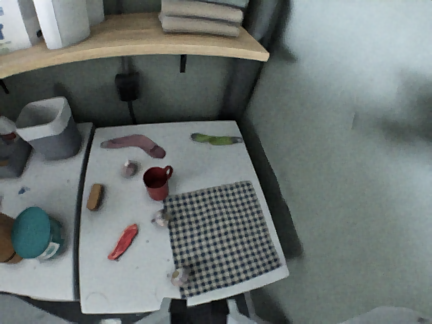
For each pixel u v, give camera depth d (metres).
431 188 0.217
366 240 0.370
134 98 0.743
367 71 0.338
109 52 0.325
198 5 0.351
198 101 0.957
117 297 0.396
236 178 0.709
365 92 0.357
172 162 0.697
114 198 0.568
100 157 0.645
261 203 0.664
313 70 0.518
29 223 0.352
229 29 0.414
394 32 0.240
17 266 0.334
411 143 0.260
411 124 0.256
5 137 0.466
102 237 0.486
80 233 0.472
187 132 0.799
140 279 0.443
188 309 1.103
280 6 0.584
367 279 0.344
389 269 0.288
